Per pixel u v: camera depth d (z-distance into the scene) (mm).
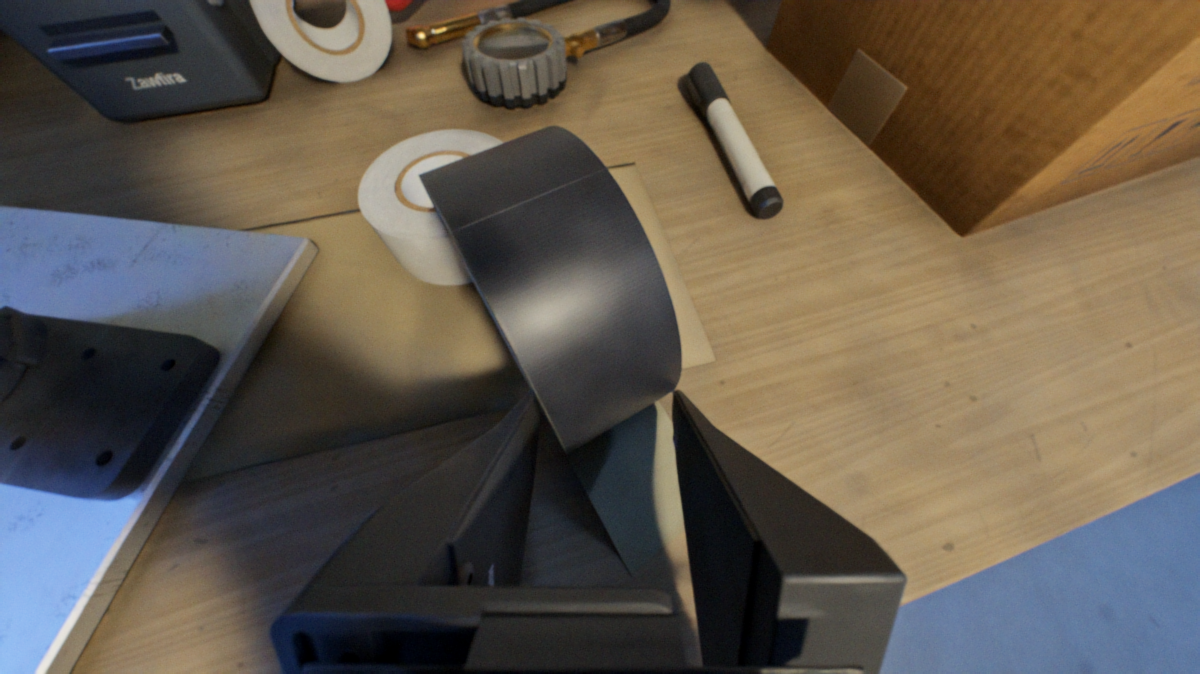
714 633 91
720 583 86
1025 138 182
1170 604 868
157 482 153
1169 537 930
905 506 158
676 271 211
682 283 208
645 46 317
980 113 195
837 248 219
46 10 212
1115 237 223
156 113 267
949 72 202
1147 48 141
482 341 192
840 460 166
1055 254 217
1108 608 866
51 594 134
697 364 186
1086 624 853
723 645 85
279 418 175
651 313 100
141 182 247
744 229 226
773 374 184
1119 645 835
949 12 194
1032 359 187
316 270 213
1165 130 191
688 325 196
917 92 219
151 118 277
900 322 197
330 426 173
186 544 152
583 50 288
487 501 85
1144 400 178
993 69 185
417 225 180
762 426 173
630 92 288
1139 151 203
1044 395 179
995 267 213
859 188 241
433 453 168
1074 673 814
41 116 280
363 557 64
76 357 166
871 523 155
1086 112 161
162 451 157
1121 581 890
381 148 260
